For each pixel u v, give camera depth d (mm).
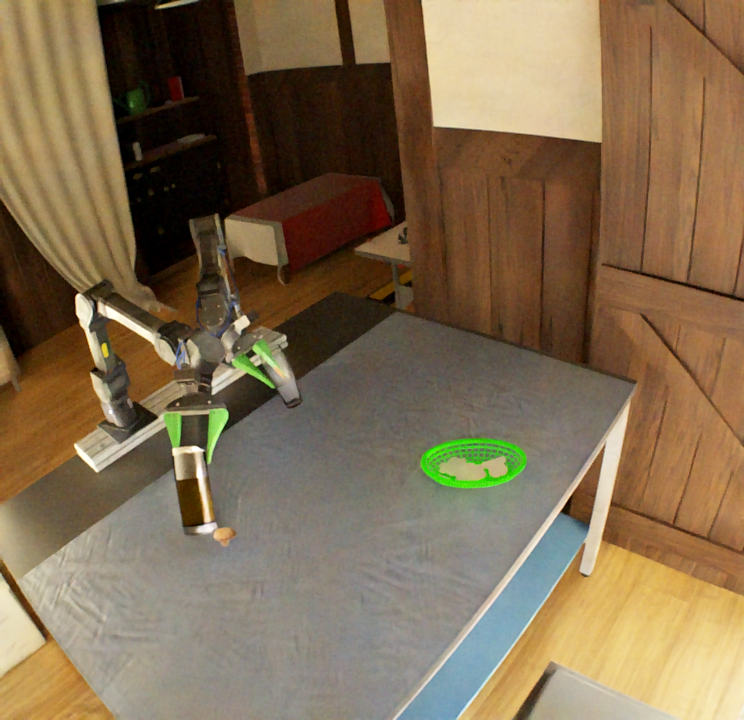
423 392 1608
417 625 1015
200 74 5183
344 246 4839
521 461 1338
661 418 1682
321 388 1681
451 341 1807
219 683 948
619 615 1814
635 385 1511
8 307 3821
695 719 1426
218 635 1036
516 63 1468
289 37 4541
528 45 1415
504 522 1193
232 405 1664
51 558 1227
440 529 1203
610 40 1231
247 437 1534
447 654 983
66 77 3385
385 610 1052
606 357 1715
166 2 2893
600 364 1742
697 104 1173
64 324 4227
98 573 1184
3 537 1292
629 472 1855
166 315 4183
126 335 4006
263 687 937
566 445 1360
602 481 1720
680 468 1708
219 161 5661
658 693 1537
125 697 925
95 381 1464
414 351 1785
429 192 1886
